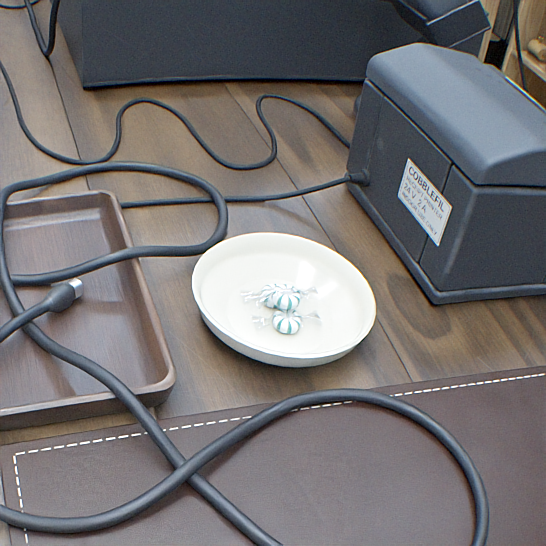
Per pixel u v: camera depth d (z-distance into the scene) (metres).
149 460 0.371
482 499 0.354
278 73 0.618
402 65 0.414
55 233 0.471
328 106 0.610
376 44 0.600
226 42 0.582
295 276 0.453
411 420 0.391
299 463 0.372
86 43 0.559
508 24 2.162
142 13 0.543
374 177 0.475
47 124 0.570
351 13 0.567
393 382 0.413
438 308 0.452
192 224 0.490
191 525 0.351
